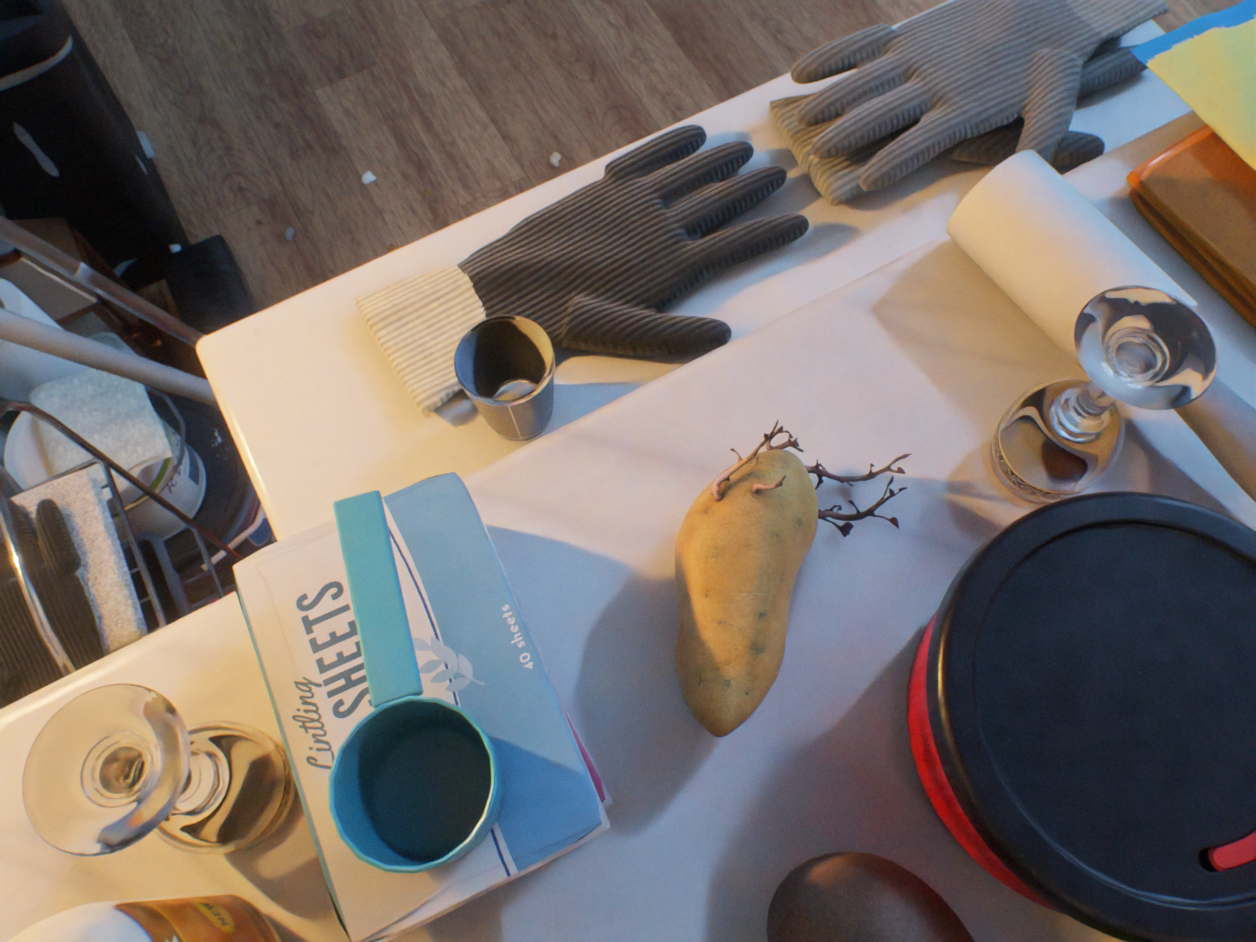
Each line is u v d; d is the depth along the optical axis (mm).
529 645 342
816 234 548
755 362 461
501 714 333
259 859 381
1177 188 478
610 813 386
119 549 767
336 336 526
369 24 1738
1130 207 493
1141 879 307
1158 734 324
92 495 771
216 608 420
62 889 377
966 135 531
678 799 387
